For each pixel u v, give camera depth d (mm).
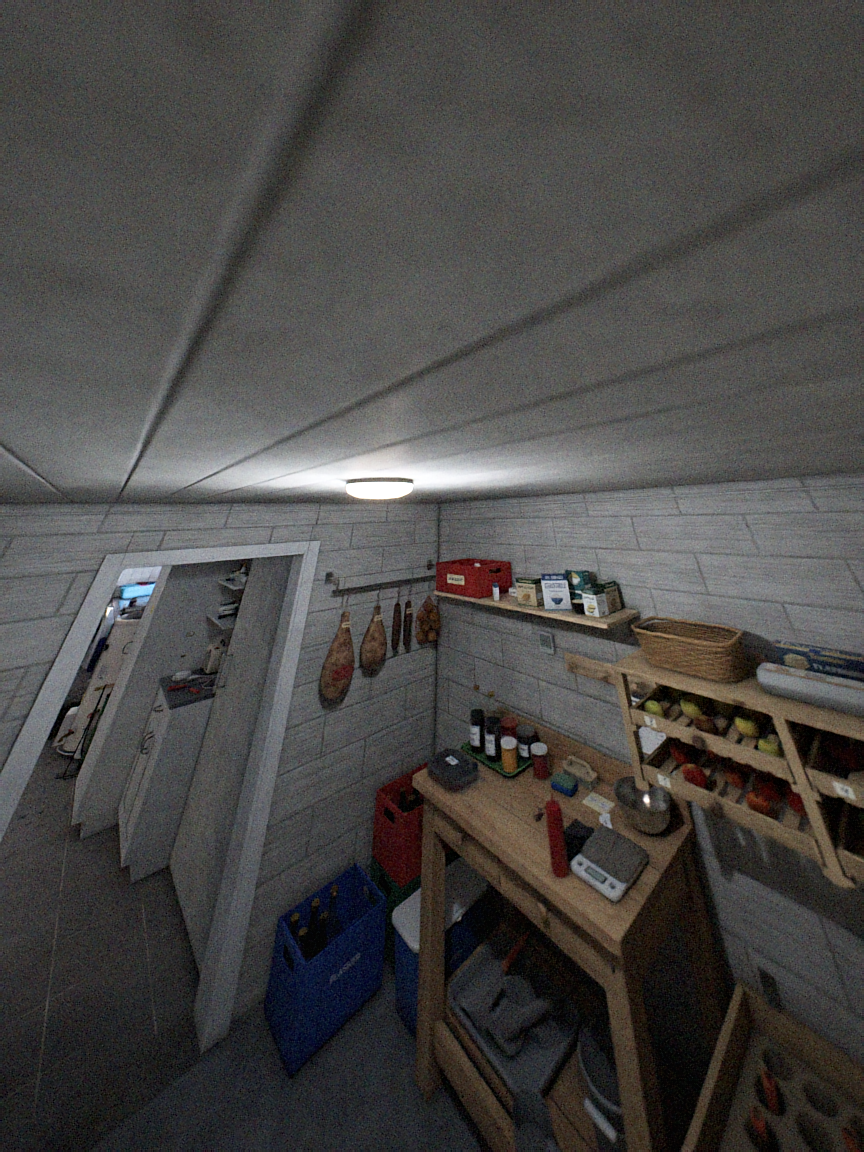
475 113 104
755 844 1174
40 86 94
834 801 1037
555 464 853
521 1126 1010
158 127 105
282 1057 1237
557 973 1345
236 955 1389
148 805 2002
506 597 1995
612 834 1229
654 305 204
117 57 89
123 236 144
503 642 2083
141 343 229
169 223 138
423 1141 1069
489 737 1668
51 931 1657
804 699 1032
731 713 1231
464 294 188
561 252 160
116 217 135
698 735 1098
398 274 171
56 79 93
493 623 2177
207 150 112
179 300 186
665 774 1120
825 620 1242
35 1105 1159
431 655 2377
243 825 1574
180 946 1582
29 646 1399
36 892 1837
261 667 2067
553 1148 946
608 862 1131
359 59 91
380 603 2313
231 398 334
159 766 2083
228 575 3117
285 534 2135
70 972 1502
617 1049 900
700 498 1641
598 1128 947
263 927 1467
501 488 1567
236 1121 1115
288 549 2100
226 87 96
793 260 170
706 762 1217
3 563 1445
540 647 1897
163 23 83
